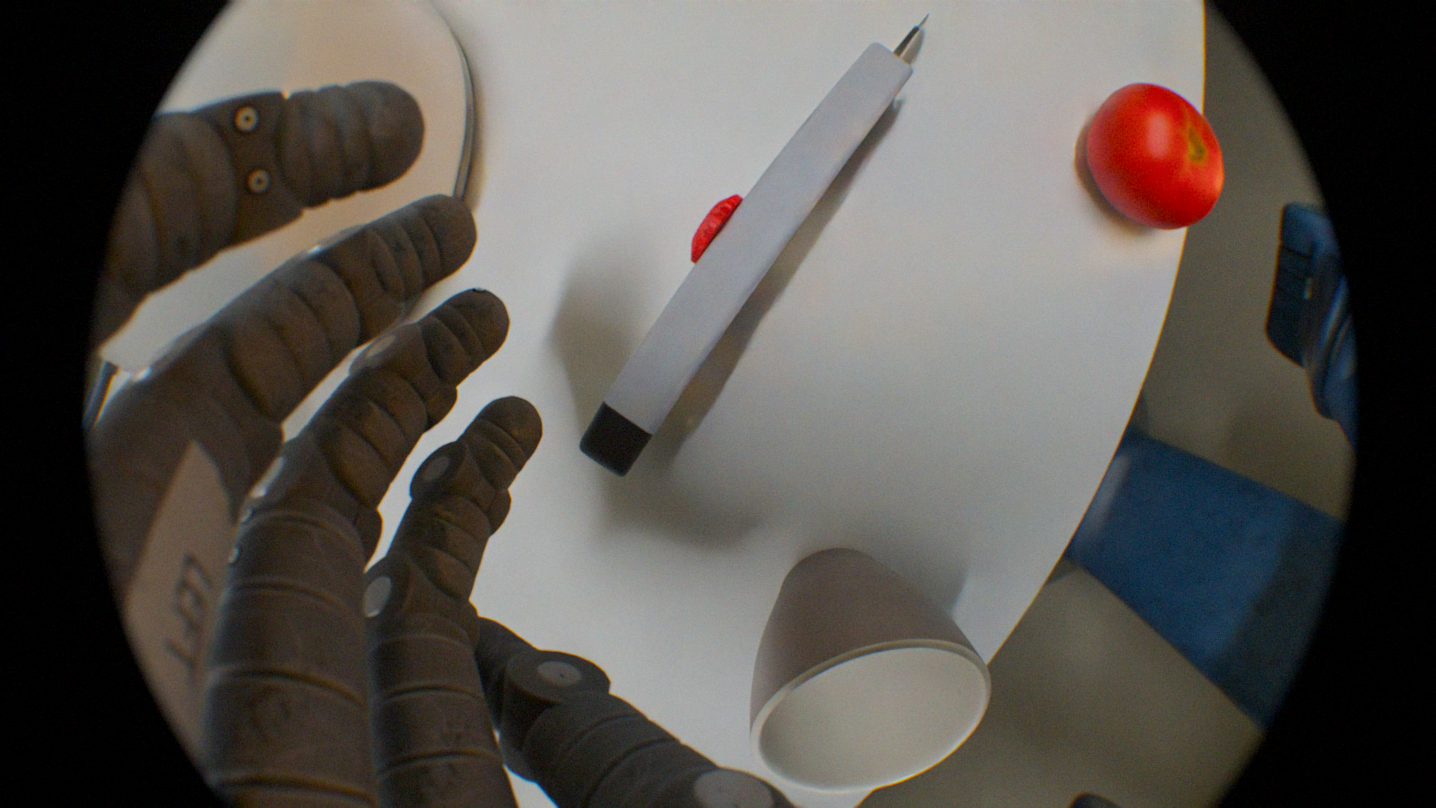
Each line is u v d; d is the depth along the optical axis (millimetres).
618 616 198
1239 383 547
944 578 192
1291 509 275
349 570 54
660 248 162
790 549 188
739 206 121
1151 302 160
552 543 190
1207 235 668
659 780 58
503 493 110
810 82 146
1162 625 417
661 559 190
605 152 154
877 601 125
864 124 119
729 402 175
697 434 178
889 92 119
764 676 122
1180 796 336
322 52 70
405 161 51
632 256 163
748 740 218
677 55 144
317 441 63
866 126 120
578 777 59
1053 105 142
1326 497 307
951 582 192
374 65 87
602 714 73
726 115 150
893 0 135
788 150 119
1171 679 488
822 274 163
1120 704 567
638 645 202
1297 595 225
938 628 112
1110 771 499
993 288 162
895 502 183
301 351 51
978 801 747
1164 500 489
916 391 172
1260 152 482
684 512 185
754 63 145
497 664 85
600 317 168
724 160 154
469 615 85
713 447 179
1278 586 256
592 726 69
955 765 889
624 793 56
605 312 168
